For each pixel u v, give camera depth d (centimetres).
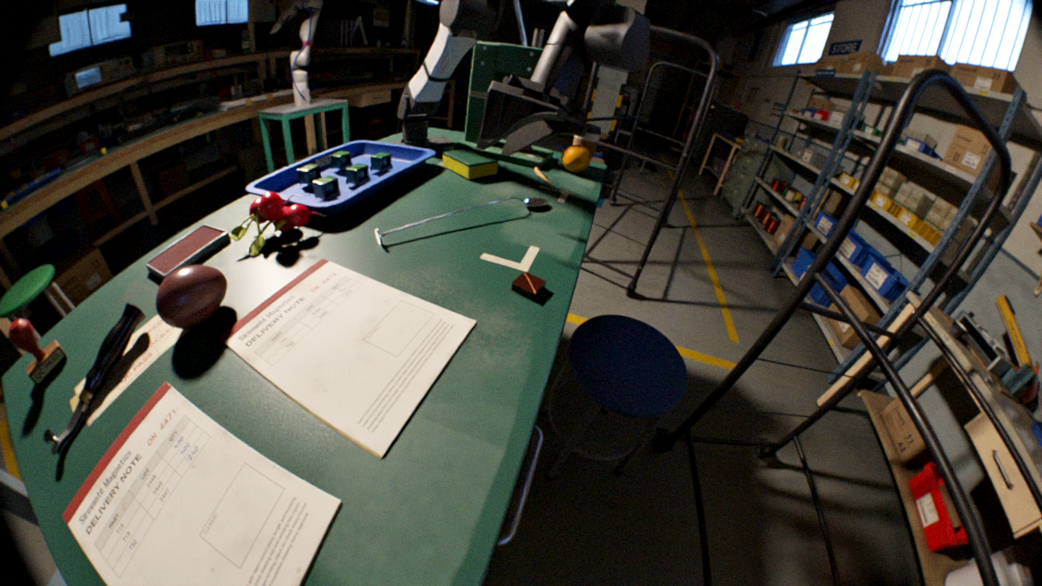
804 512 83.0
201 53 113.3
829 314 54.8
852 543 70.6
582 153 67.2
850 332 139.1
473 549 15.4
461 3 37.6
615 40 26.7
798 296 53.3
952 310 89.1
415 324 28.0
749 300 191.7
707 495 89.1
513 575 65.8
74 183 50.4
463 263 36.7
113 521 7.6
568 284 37.1
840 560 66.3
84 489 7.4
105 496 8.2
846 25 174.3
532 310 32.5
